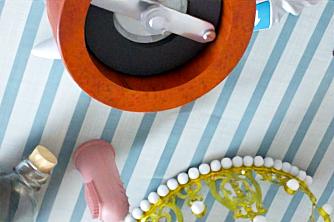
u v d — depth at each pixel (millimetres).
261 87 540
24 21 468
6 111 494
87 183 496
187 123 538
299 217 612
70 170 530
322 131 575
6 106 492
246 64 527
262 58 528
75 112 509
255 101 544
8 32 468
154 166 548
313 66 543
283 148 573
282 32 523
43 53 468
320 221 620
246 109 546
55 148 518
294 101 554
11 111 495
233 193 581
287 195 597
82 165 513
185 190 566
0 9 460
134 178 548
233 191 580
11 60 478
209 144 552
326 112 567
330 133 578
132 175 546
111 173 499
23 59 480
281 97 549
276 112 554
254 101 544
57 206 542
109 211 479
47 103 500
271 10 492
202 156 555
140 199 559
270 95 545
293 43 529
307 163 586
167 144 542
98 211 481
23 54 478
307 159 584
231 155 562
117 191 485
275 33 521
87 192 492
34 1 463
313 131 572
